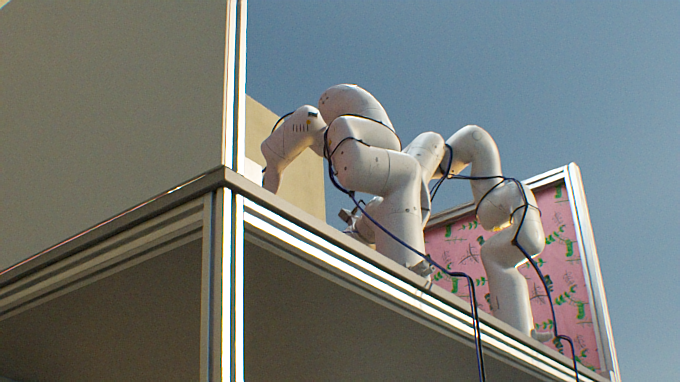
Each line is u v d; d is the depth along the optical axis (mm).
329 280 1420
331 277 1310
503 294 1956
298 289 1448
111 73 1385
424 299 1484
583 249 2497
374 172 1621
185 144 1174
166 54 1298
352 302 1516
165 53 1301
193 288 1422
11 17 1779
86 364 1781
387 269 1392
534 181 2700
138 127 1267
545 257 2611
